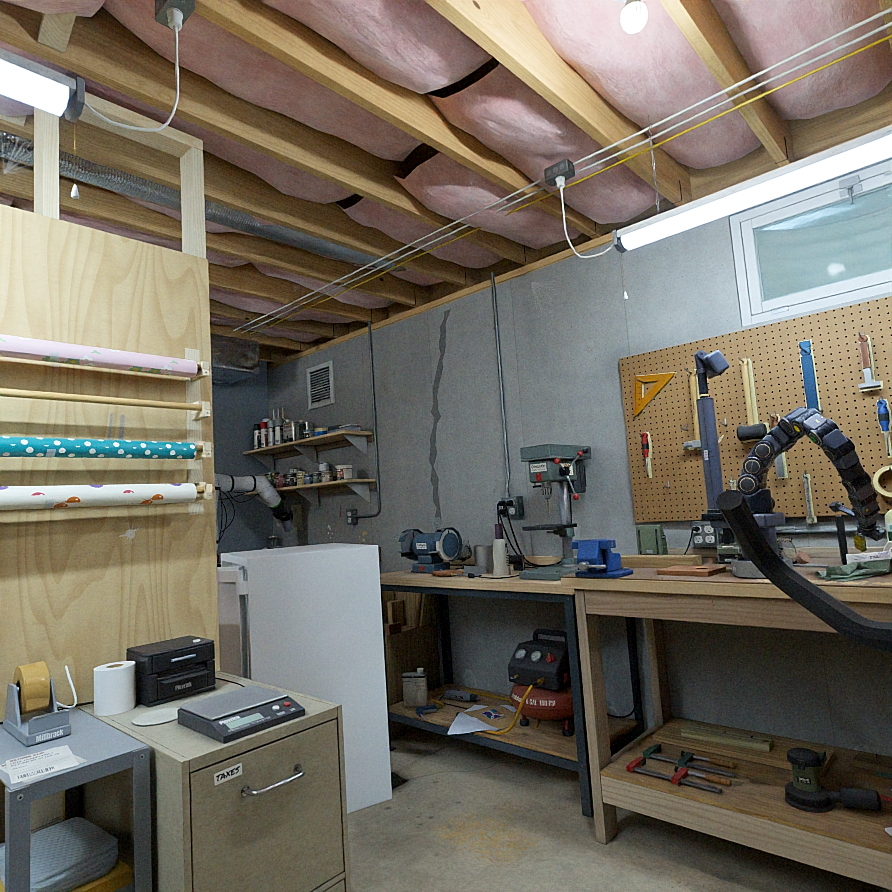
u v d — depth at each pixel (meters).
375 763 2.448
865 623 0.587
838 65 1.926
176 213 2.487
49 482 1.514
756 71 1.998
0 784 1.373
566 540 2.650
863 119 2.263
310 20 1.572
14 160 2.031
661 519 2.551
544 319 3.006
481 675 3.210
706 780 1.940
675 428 2.522
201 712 1.271
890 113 2.207
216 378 4.218
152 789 1.189
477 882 1.884
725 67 1.783
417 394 3.599
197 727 1.258
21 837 1.013
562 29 1.750
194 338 1.839
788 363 2.243
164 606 1.682
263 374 4.720
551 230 2.827
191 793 1.115
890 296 2.040
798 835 1.655
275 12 1.597
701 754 2.133
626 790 1.992
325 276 3.173
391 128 2.103
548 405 2.975
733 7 1.739
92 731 1.279
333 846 1.320
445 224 2.669
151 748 1.197
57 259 1.587
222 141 2.110
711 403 1.925
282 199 2.533
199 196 1.919
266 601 2.311
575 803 2.330
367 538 3.869
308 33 1.673
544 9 1.729
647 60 1.821
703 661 2.441
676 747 2.205
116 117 1.761
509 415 3.135
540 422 3.004
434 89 1.900
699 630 2.456
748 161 2.533
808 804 1.716
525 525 3.047
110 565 1.594
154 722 1.329
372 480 3.791
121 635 1.593
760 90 2.099
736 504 0.633
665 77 1.911
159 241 2.727
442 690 3.219
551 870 1.920
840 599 1.575
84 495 1.488
